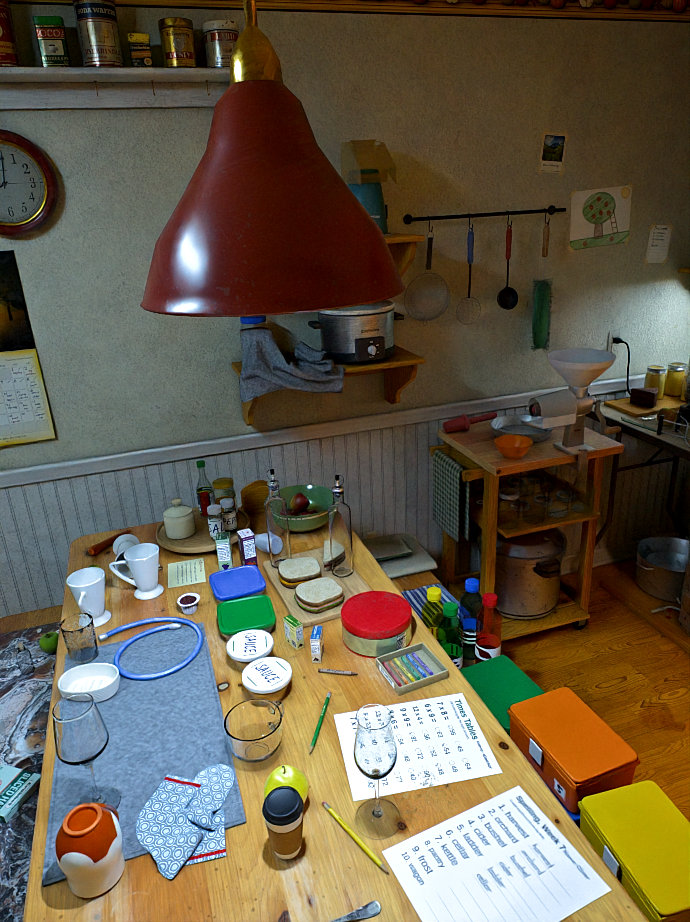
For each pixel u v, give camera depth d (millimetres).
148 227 2105
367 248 675
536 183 2468
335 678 1463
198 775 1225
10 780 1589
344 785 1195
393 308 2239
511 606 2627
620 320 2800
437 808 1141
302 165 659
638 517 3227
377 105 2195
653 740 2208
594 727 1430
